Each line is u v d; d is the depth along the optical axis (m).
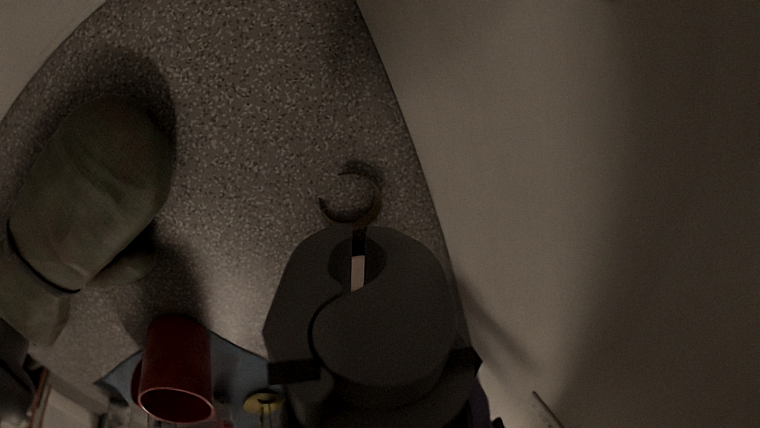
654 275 0.086
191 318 0.290
